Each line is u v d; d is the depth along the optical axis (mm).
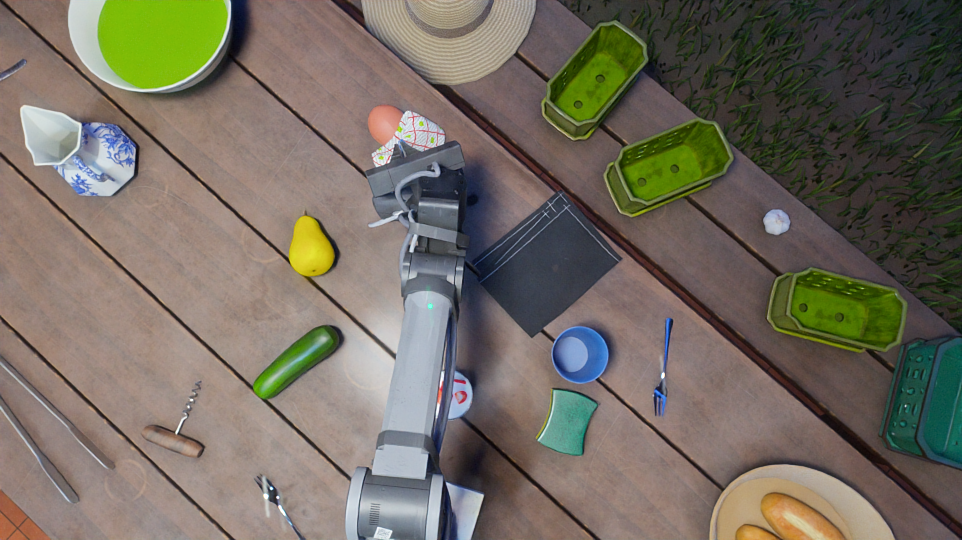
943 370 1303
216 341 1022
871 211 1818
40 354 1028
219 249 1039
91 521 991
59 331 1024
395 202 883
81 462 1001
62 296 1030
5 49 1076
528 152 1376
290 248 991
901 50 1871
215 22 1028
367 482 593
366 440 1005
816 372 1324
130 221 1044
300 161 1055
